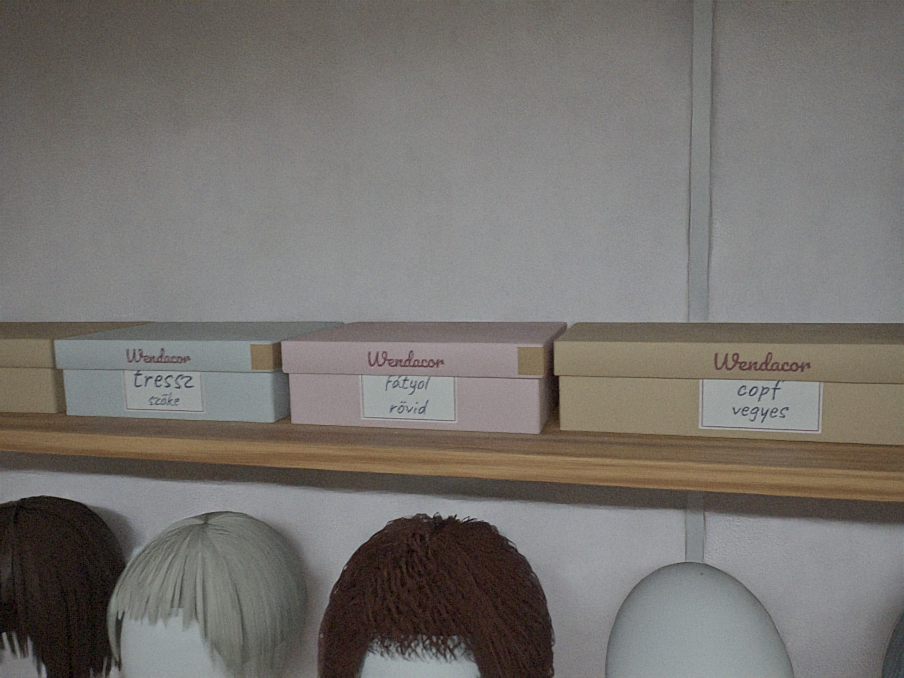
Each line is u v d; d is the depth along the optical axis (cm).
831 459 49.6
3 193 93.4
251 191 84.3
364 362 61.1
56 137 90.2
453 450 54.4
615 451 53.0
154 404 67.4
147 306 89.9
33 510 79.7
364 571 63.9
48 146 90.7
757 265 71.3
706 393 55.7
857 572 72.5
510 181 76.5
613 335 60.7
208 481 90.9
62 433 63.3
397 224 80.3
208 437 60.2
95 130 88.7
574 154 74.5
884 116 66.9
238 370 64.4
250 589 70.2
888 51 66.2
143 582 68.4
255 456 58.5
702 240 70.9
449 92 77.0
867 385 52.5
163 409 67.2
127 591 69.1
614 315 75.5
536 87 74.6
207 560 69.4
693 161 70.2
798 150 69.1
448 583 61.1
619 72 72.3
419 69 77.5
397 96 78.5
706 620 57.6
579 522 79.2
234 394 65.2
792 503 73.3
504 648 60.2
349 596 65.1
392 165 79.6
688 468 49.8
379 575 62.5
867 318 69.4
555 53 73.7
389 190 80.0
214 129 84.6
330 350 61.8
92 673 80.1
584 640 80.8
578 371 57.9
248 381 64.7
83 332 75.0
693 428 56.3
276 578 73.3
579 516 79.1
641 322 70.1
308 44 80.3
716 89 70.3
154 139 86.7
